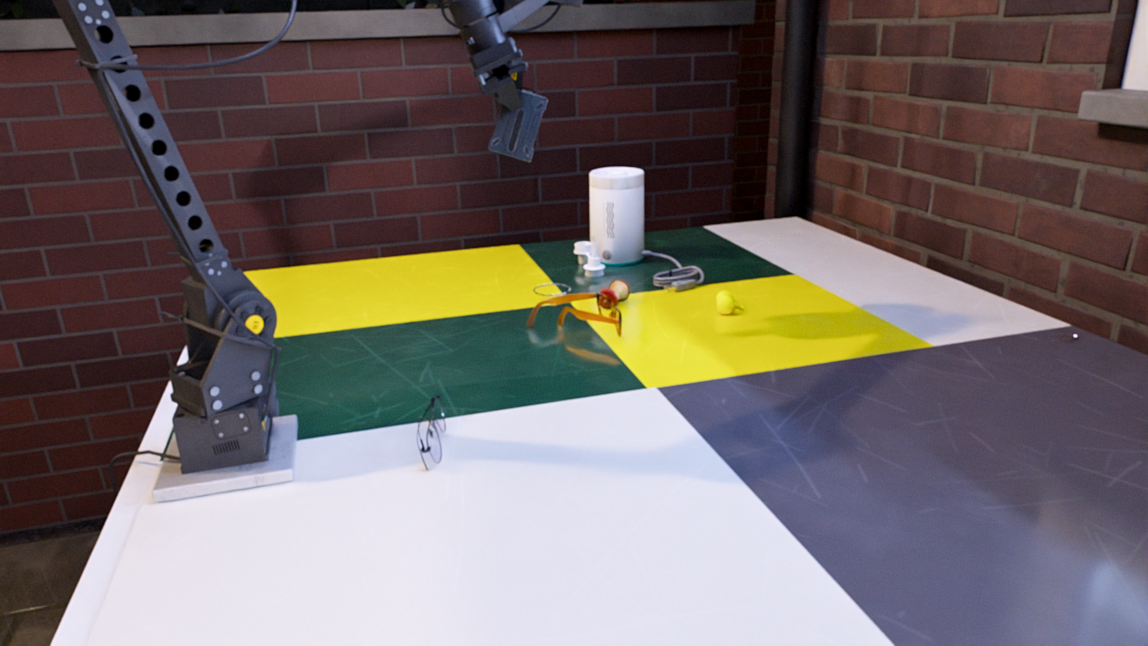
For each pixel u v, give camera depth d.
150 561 0.759
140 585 0.726
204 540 0.788
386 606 0.689
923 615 0.659
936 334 1.232
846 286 1.463
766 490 0.840
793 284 1.484
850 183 1.903
